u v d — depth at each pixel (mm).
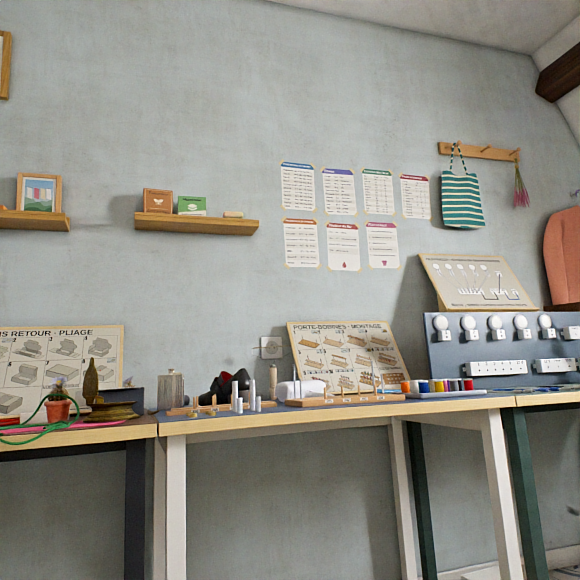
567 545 2059
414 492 1821
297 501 1734
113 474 1564
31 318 1579
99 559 1505
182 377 1478
